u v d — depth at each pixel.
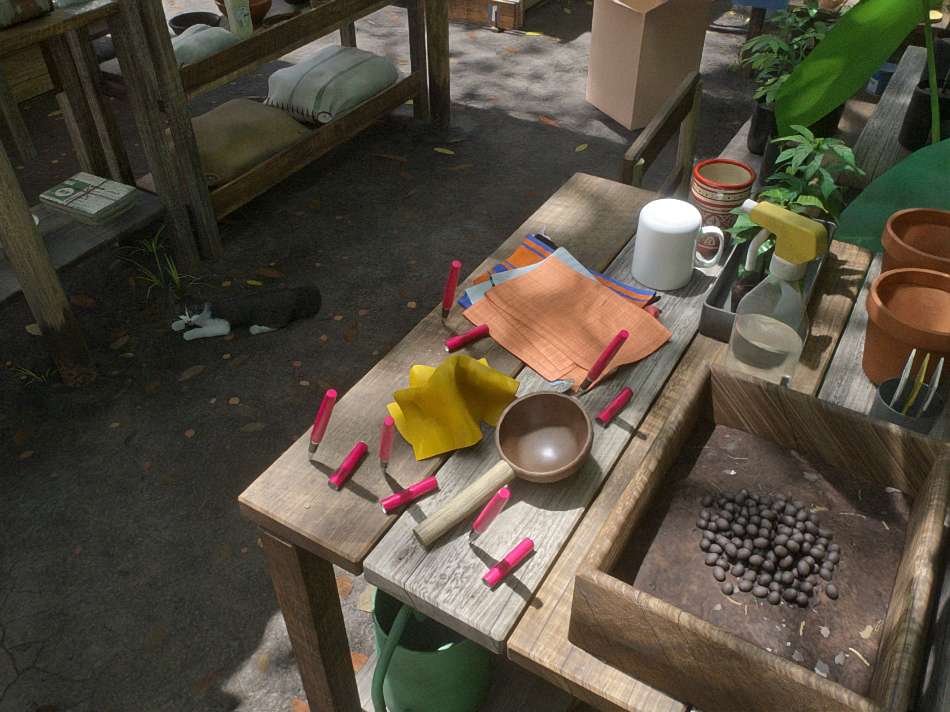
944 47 1.942
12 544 1.724
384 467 0.816
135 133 3.226
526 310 1.021
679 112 1.545
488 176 2.936
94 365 2.118
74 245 2.167
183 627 1.573
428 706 1.052
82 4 1.941
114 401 2.055
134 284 2.437
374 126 3.258
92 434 1.968
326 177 2.939
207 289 2.420
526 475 0.786
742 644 0.583
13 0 1.795
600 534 0.660
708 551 0.713
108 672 1.504
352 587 1.638
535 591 0.742
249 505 0.813
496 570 0.734
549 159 3.032
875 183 1.268
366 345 2.216
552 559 0.761
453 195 2.833
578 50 3.873
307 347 2.212
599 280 1.071
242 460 1.900
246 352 2.198
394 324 2.285
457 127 3.231
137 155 3.082
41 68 1.912
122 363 2.161
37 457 1.912
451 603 0.723
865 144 1.817
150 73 2.077
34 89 1.914
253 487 0.827
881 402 0.817
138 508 1.795
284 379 2.114
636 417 0.899
